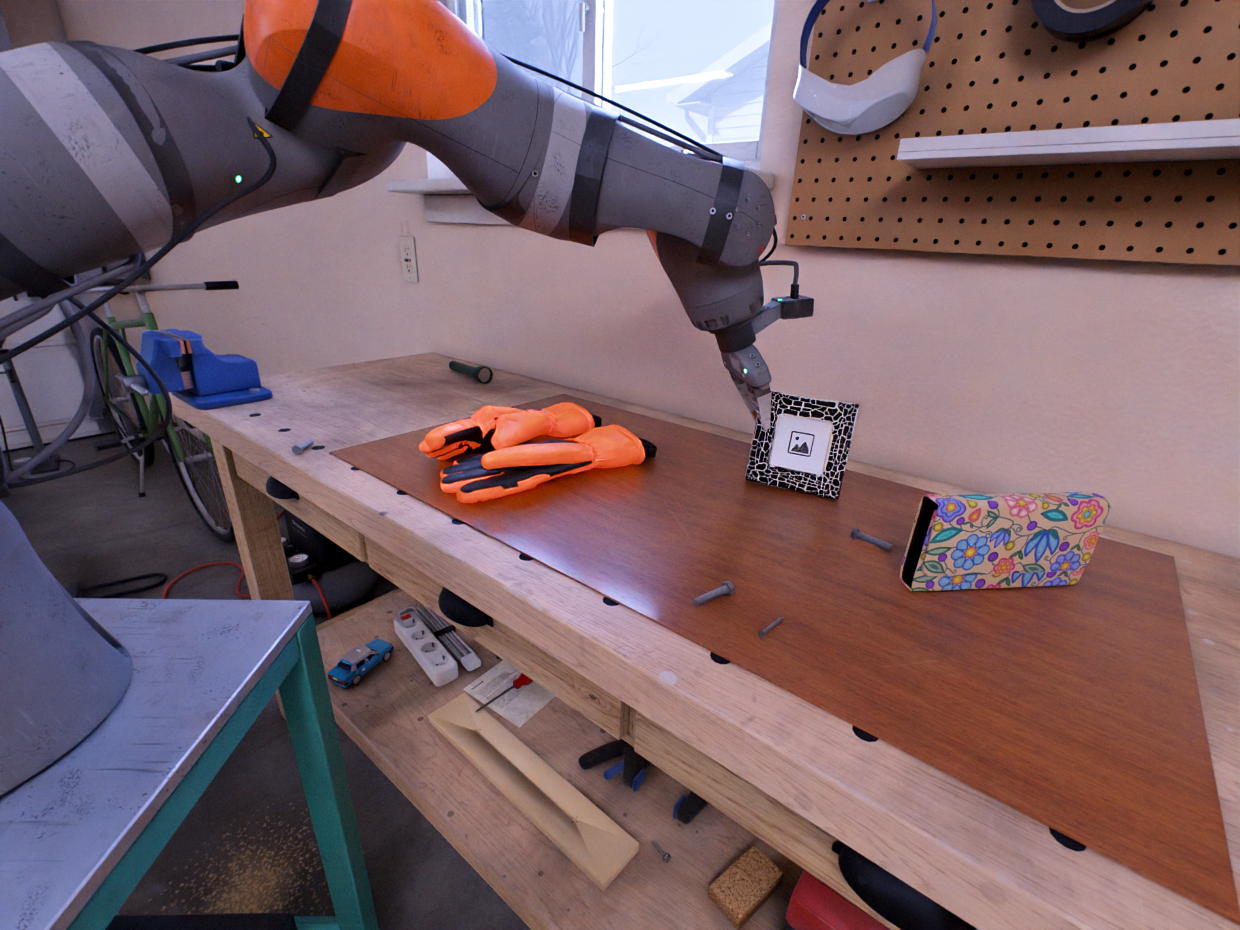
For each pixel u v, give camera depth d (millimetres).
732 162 609
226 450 1178
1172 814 358
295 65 434
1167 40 587
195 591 1988
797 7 808
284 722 1484
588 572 587
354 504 730
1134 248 645
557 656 537
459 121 493
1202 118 587
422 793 1046
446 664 1297
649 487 791
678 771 560
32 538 2267
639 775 1066
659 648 487
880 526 709
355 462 832
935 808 358
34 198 384
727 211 589
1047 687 458
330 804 747
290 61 438
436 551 628
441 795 1043
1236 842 345
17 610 449
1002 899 324
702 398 1089
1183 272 642
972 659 485
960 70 697
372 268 1684
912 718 422
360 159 527
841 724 418
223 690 535
